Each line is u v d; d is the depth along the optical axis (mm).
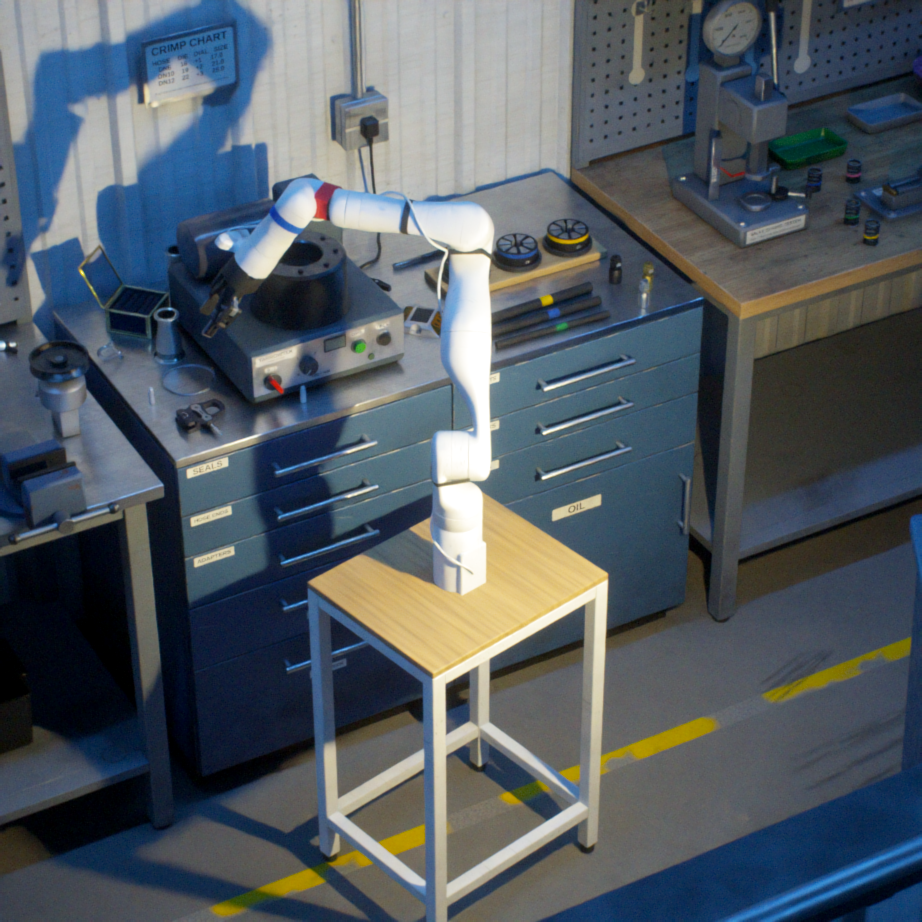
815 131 5879
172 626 5209
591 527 5534
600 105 5713
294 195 4695
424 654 4670
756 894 2261
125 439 4926
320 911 5143
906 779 2382
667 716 5622
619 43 5647
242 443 4928
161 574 5170
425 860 4929
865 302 6573
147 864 5254
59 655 5488
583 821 5226
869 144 5879
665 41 5709
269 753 5493
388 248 5507
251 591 5140
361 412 5040
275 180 5458
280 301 4976
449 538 4745
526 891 5187
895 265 5489
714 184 5550
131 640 5060
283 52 5292
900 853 2241
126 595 4996
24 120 5082
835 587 5991
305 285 4950
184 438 4928
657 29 5680
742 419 5555
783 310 5450
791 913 2191
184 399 5038
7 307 5216
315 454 5035
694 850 5281
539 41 5606
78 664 5464
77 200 5240
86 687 5402
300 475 5044
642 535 5628
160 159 5281
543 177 5758
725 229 5523
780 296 5363
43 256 5269
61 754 5231
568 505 5463
